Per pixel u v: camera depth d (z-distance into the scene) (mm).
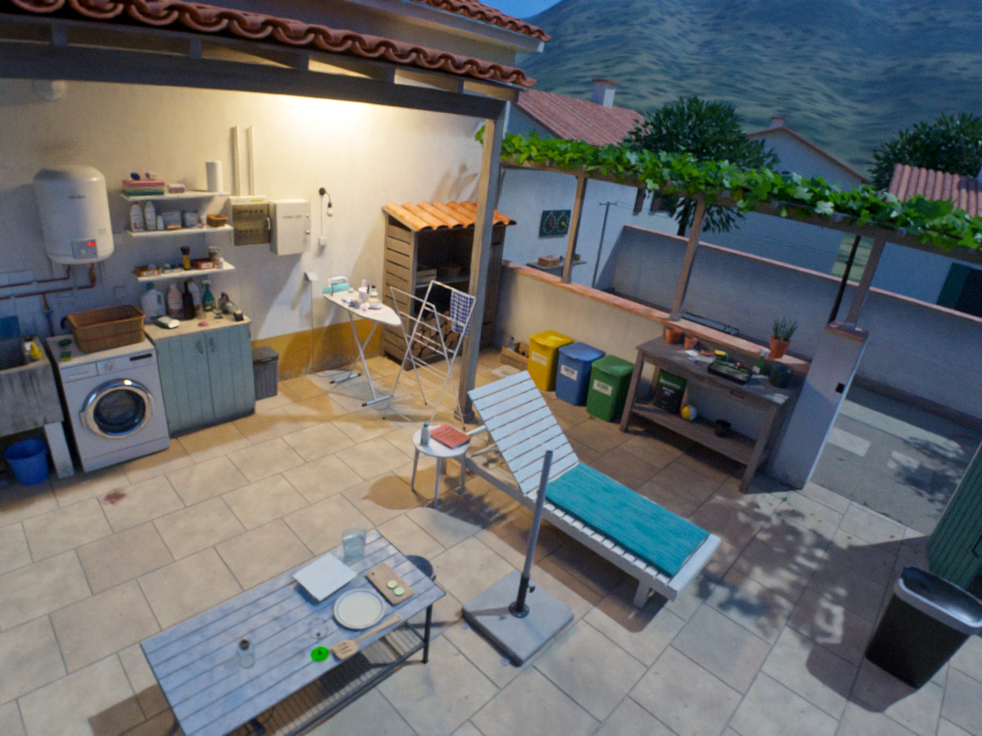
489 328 6444
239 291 4572
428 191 5644
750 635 3014
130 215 3645
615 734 2412
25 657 2332
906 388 6436
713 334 4820
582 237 7981
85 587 2763
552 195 7128
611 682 2667
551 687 2612
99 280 3751
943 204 3081
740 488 4350
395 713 2400
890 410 6214
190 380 4072
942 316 6001
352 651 2118
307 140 4508
